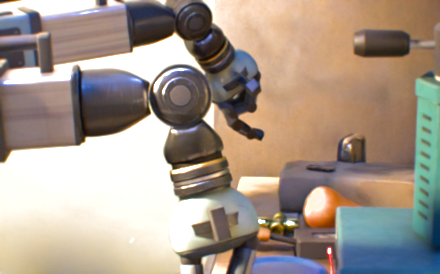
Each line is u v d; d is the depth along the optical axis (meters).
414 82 1.894
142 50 1.939
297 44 1.900
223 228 0.979
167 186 1.993
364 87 1.905
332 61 1.901
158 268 2.032
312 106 1.923
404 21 1.871
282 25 1.896
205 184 0.993
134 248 2.028
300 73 1.912
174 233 1.005
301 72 1.911
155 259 2.029
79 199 2.017
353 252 1.125
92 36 1.432
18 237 2.048
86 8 1.439
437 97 1.087
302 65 1.908
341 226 1.215
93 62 1.953
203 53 1.527
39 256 2.053
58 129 0.985
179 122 0.993
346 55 1.896
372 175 1.678
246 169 1.963
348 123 1.923
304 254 1.475
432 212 1.119
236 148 1.956
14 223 2.043
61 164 2.005
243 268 1.007
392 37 1.119
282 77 1.917
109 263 2.040
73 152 1.997
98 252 2.038
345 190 1.663
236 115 1.609
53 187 2.017
